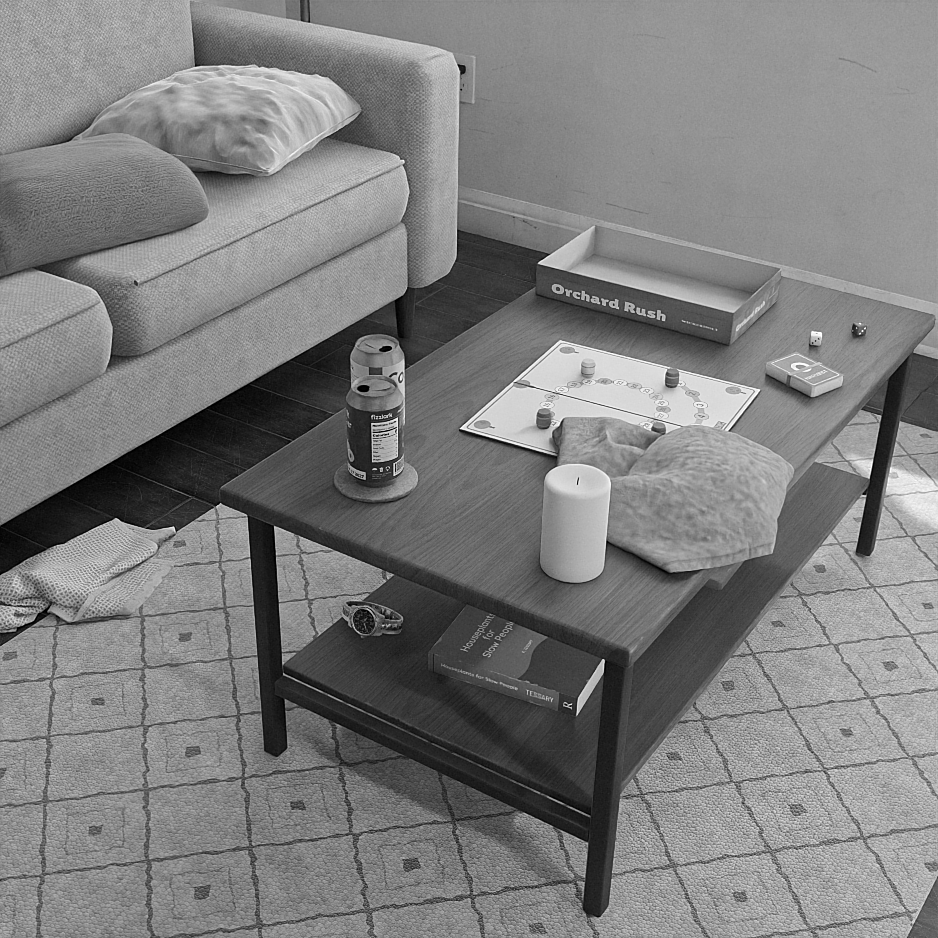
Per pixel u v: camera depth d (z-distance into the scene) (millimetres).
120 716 1979
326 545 1621
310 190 2549
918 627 2194
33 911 1677
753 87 3011
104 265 2236
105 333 2174
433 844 1786
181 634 2141
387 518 1636
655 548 1568
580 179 3343
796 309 2158
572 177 3353
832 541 2395
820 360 2011
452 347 2020
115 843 1774
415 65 2685
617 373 1954
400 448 1667
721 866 1763
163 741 1937
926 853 1788
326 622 2174
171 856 1758
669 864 1765
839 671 2098
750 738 1968
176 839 1783
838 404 1898
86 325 2138
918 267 2979
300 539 2367
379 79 2720
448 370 1959
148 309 2237
